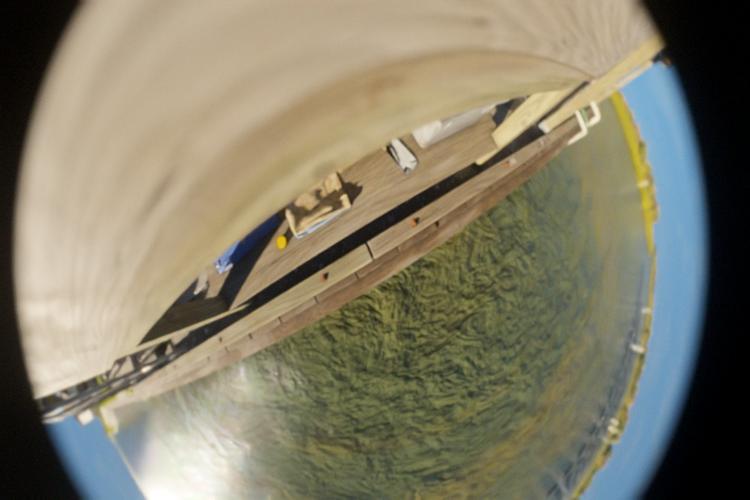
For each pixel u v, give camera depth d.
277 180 0.153
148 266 0.083
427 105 0.161
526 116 0.473
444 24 0.057
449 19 0.054
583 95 0.382
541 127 0.948
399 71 0.088
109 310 0.052
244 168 0.095
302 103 0.080
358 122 0.143
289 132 0.094
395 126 0.176
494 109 0.990
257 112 0.067
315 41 0.051
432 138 0.637
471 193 0.874
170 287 0.162
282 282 0.949
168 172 0.052
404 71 0.089
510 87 0.169
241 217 0.165
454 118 0.479
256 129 0.078
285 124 0.086
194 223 0.099
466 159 0.717
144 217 0.054
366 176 0.714
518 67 0.103
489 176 0.878
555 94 0.287
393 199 0.710
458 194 0.873
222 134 0.063
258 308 0.860
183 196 0.071
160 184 0.052
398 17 0.051
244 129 0.070
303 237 0.706
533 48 0.070
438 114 0.189
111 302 0.053
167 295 0.170
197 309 0.512
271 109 0.070
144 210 0.051
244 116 0.064
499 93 0.181
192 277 0.191
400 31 0.059
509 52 0.083
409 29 0.059
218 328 0.939
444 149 0.719
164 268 0.104
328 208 0.675
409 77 0.096
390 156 0.711
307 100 0.080
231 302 0.697
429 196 0.964
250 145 0.083
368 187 0.712
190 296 0.912
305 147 0.136
